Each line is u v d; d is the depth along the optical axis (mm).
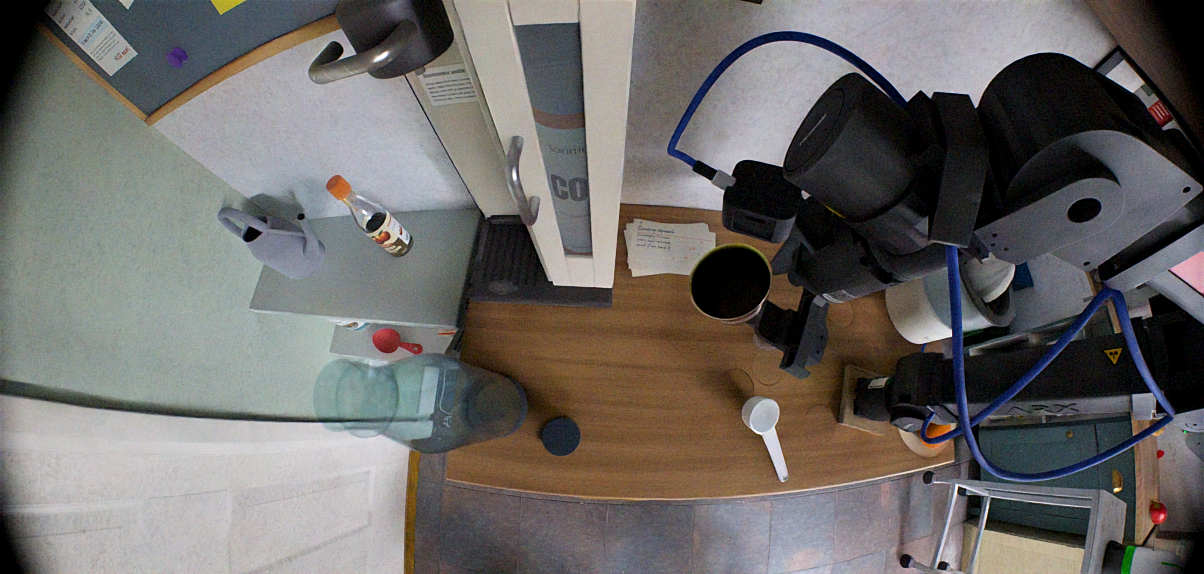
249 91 217
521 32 135
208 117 227
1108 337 82
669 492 342
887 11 151
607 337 401
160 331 259
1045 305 901
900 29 161
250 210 421
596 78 132
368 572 791
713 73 143
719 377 385
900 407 260
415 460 1144
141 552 173
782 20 189
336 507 713
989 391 172
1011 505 757
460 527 1069
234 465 417
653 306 415
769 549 1036
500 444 359
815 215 170
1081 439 505
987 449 973
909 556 924
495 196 385
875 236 124
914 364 260
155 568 184
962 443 1120
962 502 1017
